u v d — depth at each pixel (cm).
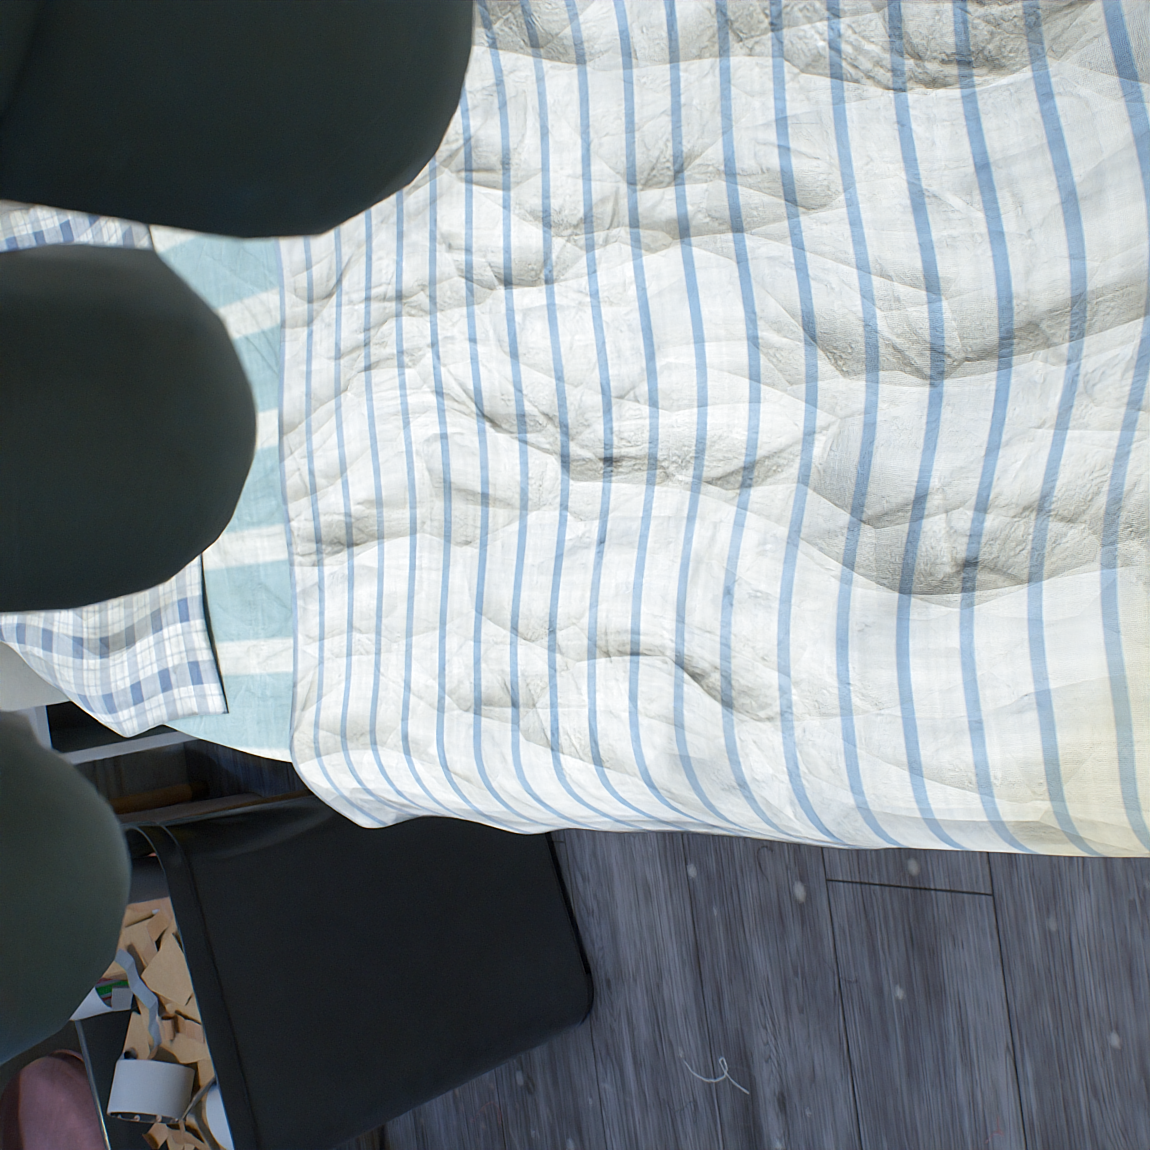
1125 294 42.6
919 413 47.7
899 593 48.9
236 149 5.4
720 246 52.4
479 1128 214.4
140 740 216.0
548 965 189.8
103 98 5.1
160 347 7.0
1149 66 41.4
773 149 50.4
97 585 7.2
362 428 67.7
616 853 188.7
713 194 52.4
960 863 153.9
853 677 50.6
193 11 5.1
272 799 225.9
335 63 5.4
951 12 45.4
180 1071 169.4
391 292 65.2
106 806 8.0
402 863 181.2
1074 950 146.1
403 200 64.0
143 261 7.3
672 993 184.6
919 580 48.4
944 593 47.8
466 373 62.4
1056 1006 148.1
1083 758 44.9
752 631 53.1
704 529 54.3
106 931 7.7
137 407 6.8
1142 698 43.6
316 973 170.3
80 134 5.2
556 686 60.7
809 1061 170.7
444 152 61.8
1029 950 149.5
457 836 187.0
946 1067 157.9
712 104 52.0
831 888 165.8
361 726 69.5
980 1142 156.1
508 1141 210.1
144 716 84.4
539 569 60.7
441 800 67.0
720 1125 181.6
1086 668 44.7
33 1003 7.4
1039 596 45.5
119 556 7.1
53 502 6.7
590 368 57.5
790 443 51.3
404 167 5.9
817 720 51.7
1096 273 43.1
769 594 52.5
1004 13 44.2
